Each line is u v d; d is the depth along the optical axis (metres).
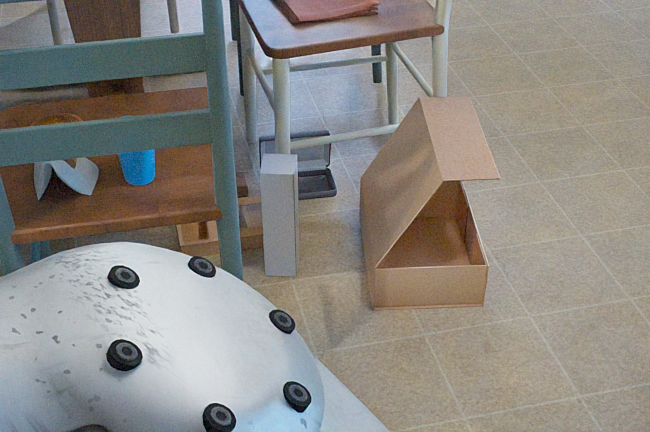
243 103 2.641
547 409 1.691
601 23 3.061
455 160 1.787
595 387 1.734
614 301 1.931
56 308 0.195
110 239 2.124
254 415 0.196
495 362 1.790
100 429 0.184
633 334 1.850
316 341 1.842
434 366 1.783
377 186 2.002
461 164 1.776
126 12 1.927
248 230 2.078
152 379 0.189
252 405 0.197
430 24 1.989
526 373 1.765
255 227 2.086
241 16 2.248
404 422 1.669
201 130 1.348
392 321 1.888
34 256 1.736
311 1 2.074
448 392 1.727
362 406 0.234
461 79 2.748
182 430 0.185
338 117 2.571
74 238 2.128
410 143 1.936
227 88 1.306
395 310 1.915
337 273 2.015
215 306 0.215
